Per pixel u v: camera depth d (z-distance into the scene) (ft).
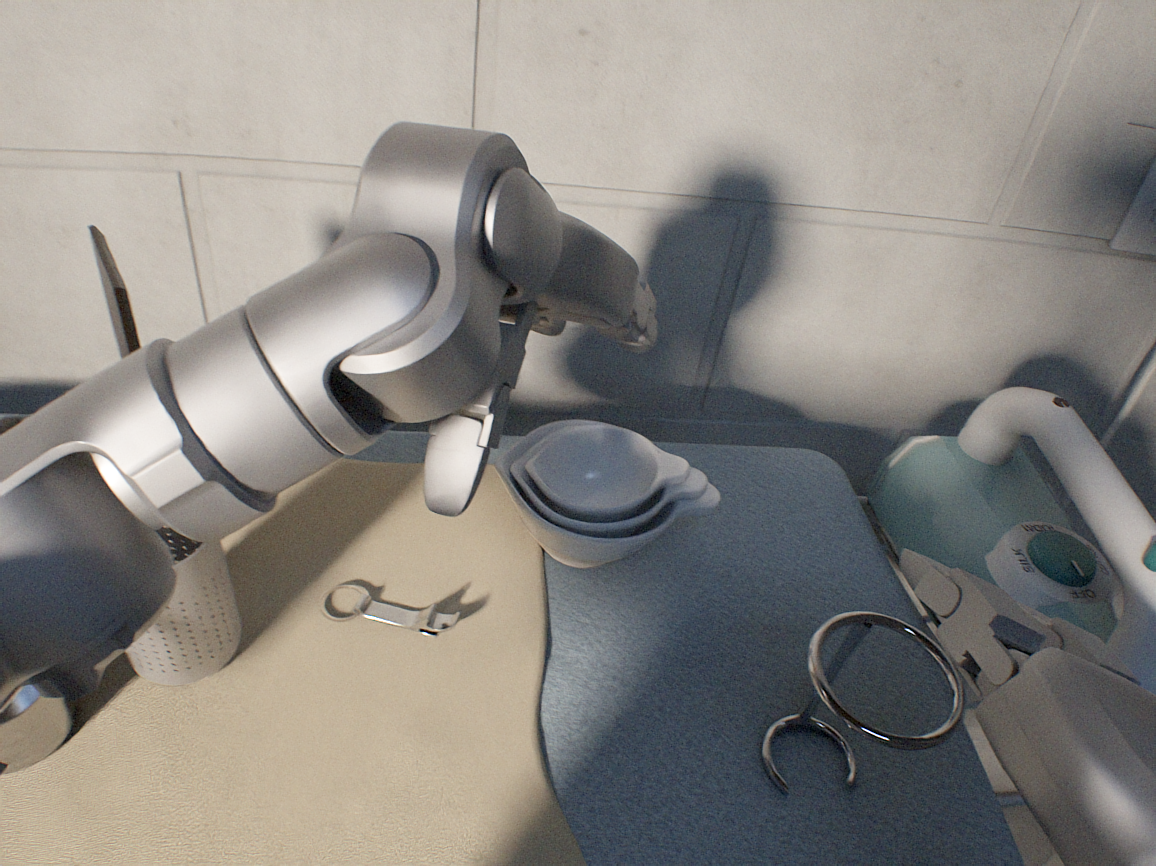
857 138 1.909
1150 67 1.829
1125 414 2.247
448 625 1.436
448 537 1.642
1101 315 2.305
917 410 2.491
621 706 1.394
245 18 1.630
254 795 1.193
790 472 1.941
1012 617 0.980
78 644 0.756
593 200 1.966
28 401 2.202
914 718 1.446
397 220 0.841
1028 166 1.987
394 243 0.807
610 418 2.414
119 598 0.783
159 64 1.669
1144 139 1.949
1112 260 2.183
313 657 1.391
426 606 1.503
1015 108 1.882
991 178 2.000
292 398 0.778
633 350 1.523
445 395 0.859
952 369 2.395
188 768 1.209
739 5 1.696
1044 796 0.796
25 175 1.790
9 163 1.775
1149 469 2.768
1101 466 1.422
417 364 0.792
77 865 1.069
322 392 0.781
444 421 1.082
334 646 1.412
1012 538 1.570
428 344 0.786
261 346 0.774
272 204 1.899
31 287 1.977
